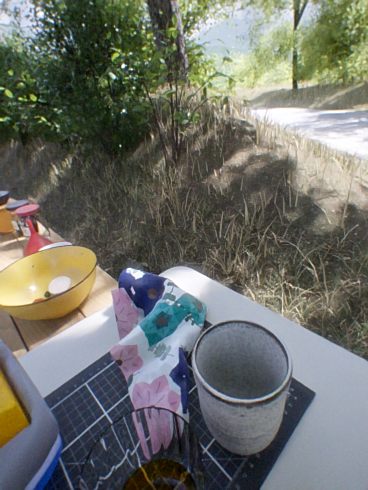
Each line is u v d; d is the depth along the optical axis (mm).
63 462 253
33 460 191
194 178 1799
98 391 310
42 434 198
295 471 234
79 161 2928
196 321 342
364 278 1123
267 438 213
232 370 275
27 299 701
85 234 2126
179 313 339
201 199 1675
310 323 1065
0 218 1113
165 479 233
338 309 1066
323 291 1129
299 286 1173
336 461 237
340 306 1072
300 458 241
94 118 2004
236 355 266
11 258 951
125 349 321
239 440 209
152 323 331
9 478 178
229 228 1488
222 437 217
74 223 2316
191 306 348
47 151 3683
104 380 321
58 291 718
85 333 395
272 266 1273
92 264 732
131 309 381
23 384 212
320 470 233
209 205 1631
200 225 1585
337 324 1032
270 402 184
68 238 2190
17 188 3585
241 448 216
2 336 622
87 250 744
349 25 12518
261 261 1308
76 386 318
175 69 4542
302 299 1135
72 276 768
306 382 300
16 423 190
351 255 1205
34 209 992
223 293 445
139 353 327
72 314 665
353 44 11615
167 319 336
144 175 2103
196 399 291
